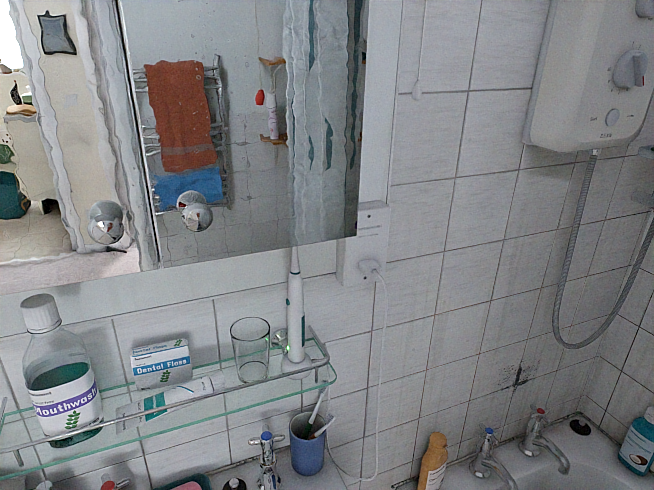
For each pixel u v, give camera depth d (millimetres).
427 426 1144
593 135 795
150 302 705
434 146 792
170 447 846
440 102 760
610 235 1108
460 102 775
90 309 672
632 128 827
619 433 1319
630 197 1075
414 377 1040
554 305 1051
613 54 734
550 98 775
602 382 1345
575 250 1078
